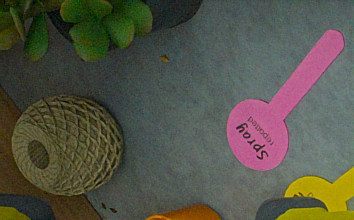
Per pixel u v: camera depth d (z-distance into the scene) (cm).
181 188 50.5
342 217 10.8
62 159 46.2
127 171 52.8
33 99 55.4
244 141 45.7
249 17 42.2
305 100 42.3
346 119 41.4
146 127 50.1
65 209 54.0
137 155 51.6
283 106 43.1
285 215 10.8
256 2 41.6
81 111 47.8
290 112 43.2
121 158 51.5
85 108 47.9
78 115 47.0
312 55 40.7
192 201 50.4
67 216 53.8
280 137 44.1
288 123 43.6
